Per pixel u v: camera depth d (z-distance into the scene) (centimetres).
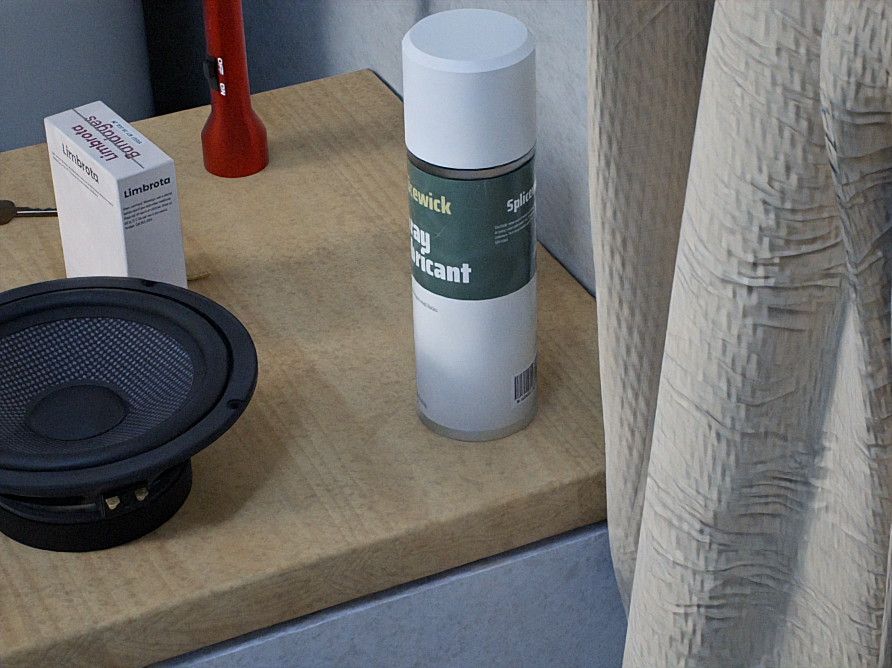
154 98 191.2
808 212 71.6
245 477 102.2
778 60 68.4
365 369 109.3
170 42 181.3
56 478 91.8
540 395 107.1
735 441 76.8
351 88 134.9
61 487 91.4
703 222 73.0
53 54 140.7
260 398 107.5
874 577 77.5
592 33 81.2
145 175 104.2
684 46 84.3
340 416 106.0
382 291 115.4
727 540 79.3
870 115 67.6
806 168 70.6
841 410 76.0
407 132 97.1
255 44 159.4
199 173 126.5
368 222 121.3
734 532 79.2
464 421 103.5
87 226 108.7
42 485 91.4
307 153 128.1
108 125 107.8
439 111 94.5
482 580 102.3
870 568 77.4
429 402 104.1
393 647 102.0
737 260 72.7
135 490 94.5
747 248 72.4
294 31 150.2
